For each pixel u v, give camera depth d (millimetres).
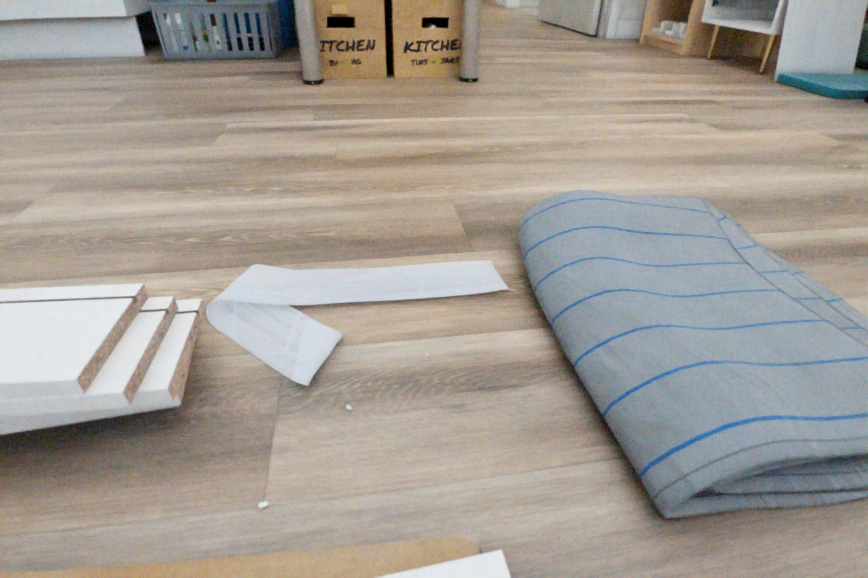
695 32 2191
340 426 398
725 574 302
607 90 1520
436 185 832
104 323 364
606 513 338
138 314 398
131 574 292
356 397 425
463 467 368
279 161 919
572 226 574
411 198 785
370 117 1189
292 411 410
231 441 383
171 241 652
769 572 303
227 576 293
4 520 321
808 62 1760
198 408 410
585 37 2709
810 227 728
